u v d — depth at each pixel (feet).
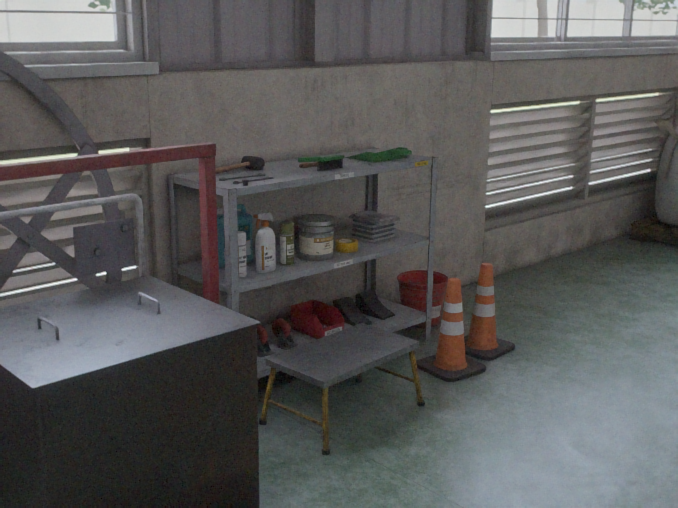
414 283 16.019
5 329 8.364
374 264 15.667
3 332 8.284
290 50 14.168
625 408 12.325
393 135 15.499
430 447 11.144
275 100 13.472
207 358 8.287
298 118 13.873
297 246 13.746
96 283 11.215
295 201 14.195
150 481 8.116
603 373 13.547
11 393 7.513
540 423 11.839
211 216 11.089
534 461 10.814
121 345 7.983
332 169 12.905
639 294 17.506
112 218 11.423
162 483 8.221
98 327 8.442
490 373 13.506
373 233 14.103
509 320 15.910
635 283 18.242
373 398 12.573
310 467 10.618
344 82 14.406
